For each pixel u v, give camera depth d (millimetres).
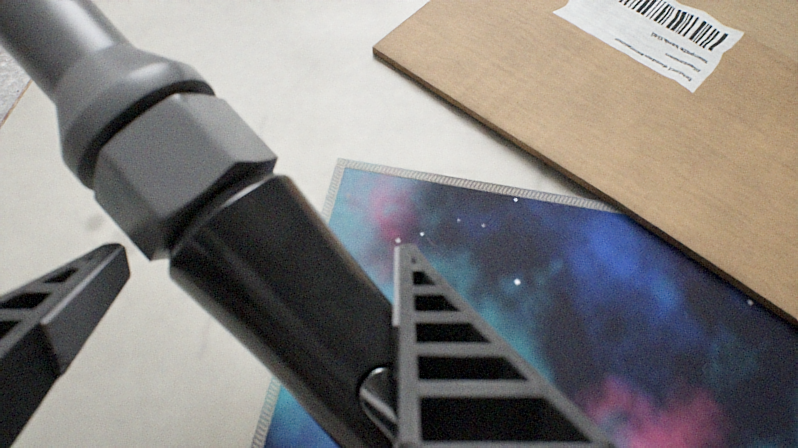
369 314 132
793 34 281
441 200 233
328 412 129
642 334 207
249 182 133
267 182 134
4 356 101
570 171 238
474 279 217
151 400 196
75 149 131
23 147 247
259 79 268
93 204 234
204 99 142
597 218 231
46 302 117
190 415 194
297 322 127
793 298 211
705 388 198
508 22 281
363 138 253
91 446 189
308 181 241
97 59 136
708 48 277
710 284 218
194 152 130
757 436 191
